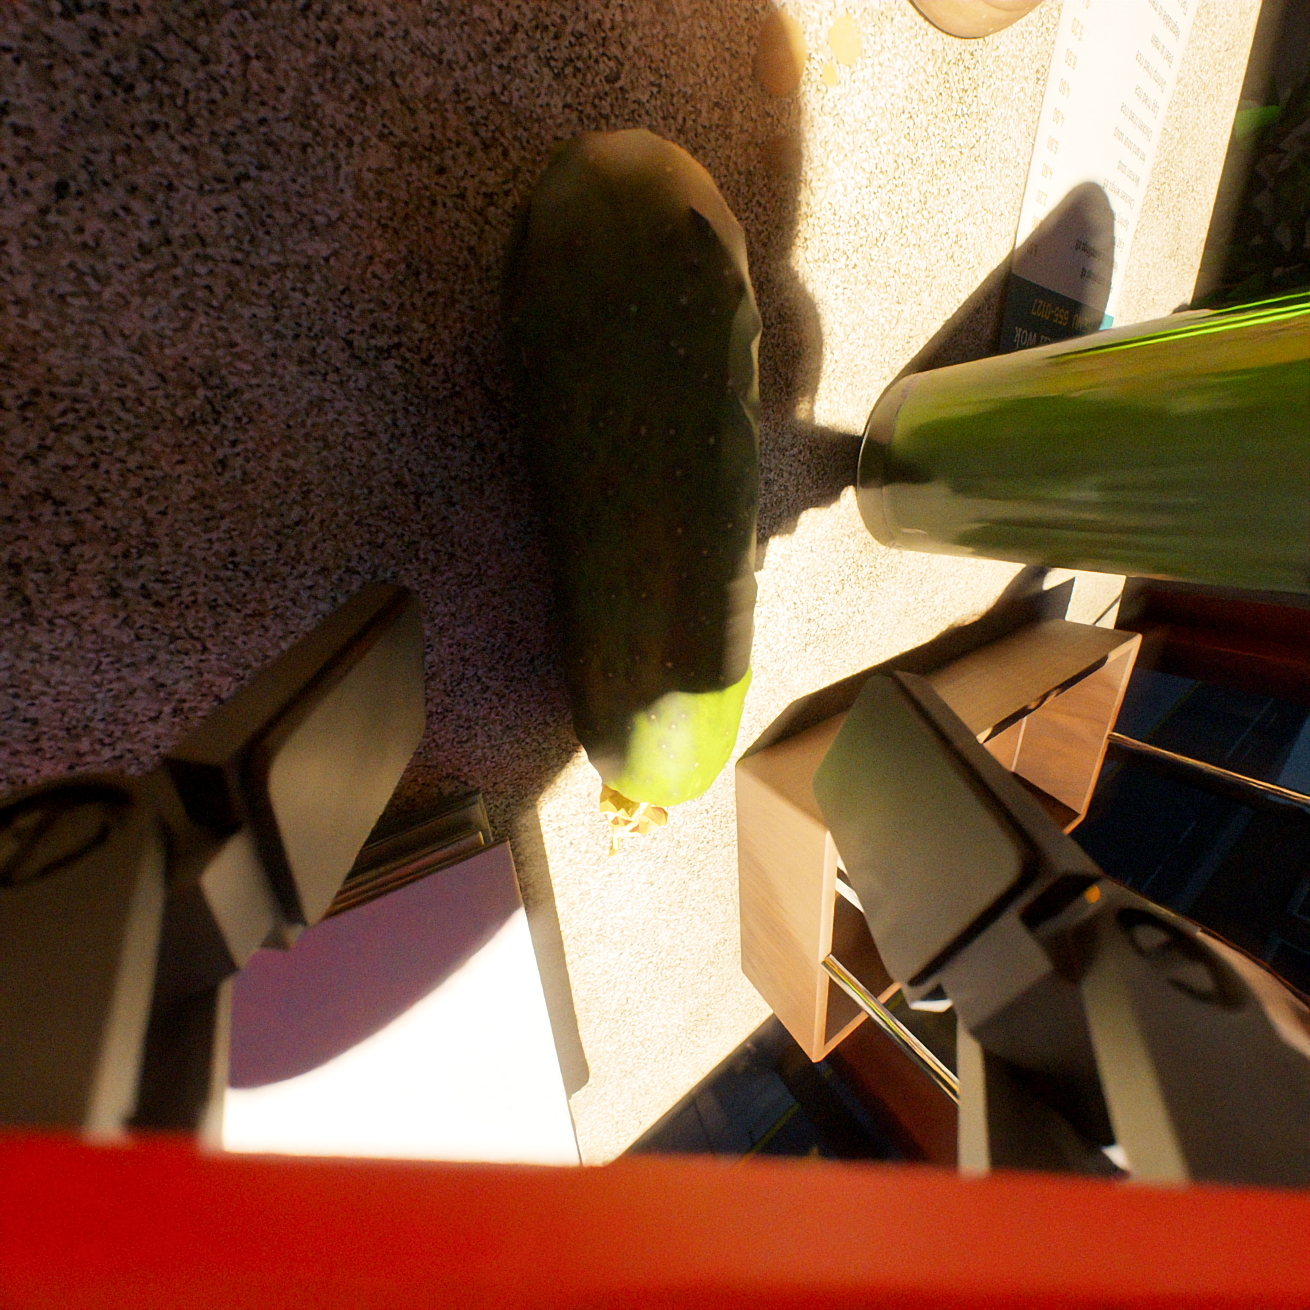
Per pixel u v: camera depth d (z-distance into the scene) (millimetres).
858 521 179
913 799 68
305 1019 100
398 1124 121
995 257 176
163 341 80
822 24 120
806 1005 184
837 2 120
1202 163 230
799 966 180
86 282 74
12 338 72
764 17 112
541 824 146
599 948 175
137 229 75
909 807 68
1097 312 217
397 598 70
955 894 58
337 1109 110
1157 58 189
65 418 77
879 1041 425
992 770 61
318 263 86
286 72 78
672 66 106
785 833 165
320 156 83
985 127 156
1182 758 242
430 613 113
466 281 98
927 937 61
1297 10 1328
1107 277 214
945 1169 351
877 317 156
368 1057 110
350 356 92
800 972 181
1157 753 250
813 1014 181
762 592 165
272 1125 103
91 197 72
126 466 82
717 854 194
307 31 78
